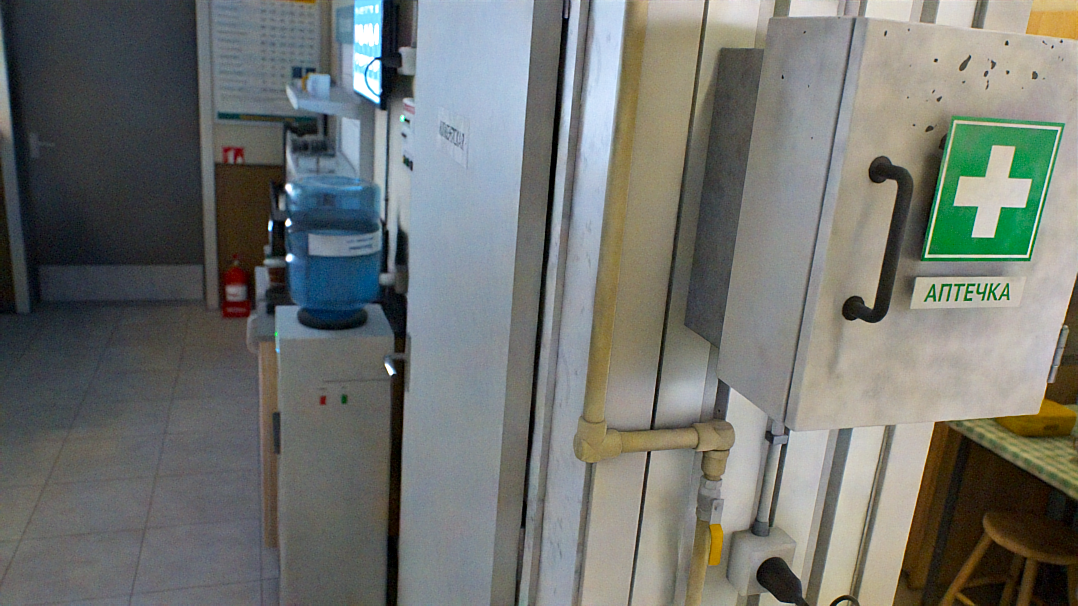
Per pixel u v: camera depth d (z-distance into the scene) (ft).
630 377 3.300
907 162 2.492
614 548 3.527
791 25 2.633
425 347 6.224
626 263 3.145
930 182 2.539
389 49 8.891
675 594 3.835
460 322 4.967
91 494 10.870
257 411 13.602
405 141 7.934
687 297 3.323
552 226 3.737
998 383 2.877
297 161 12.449
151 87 17.063
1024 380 2.911
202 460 11.939
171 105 17.271
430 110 5.930
